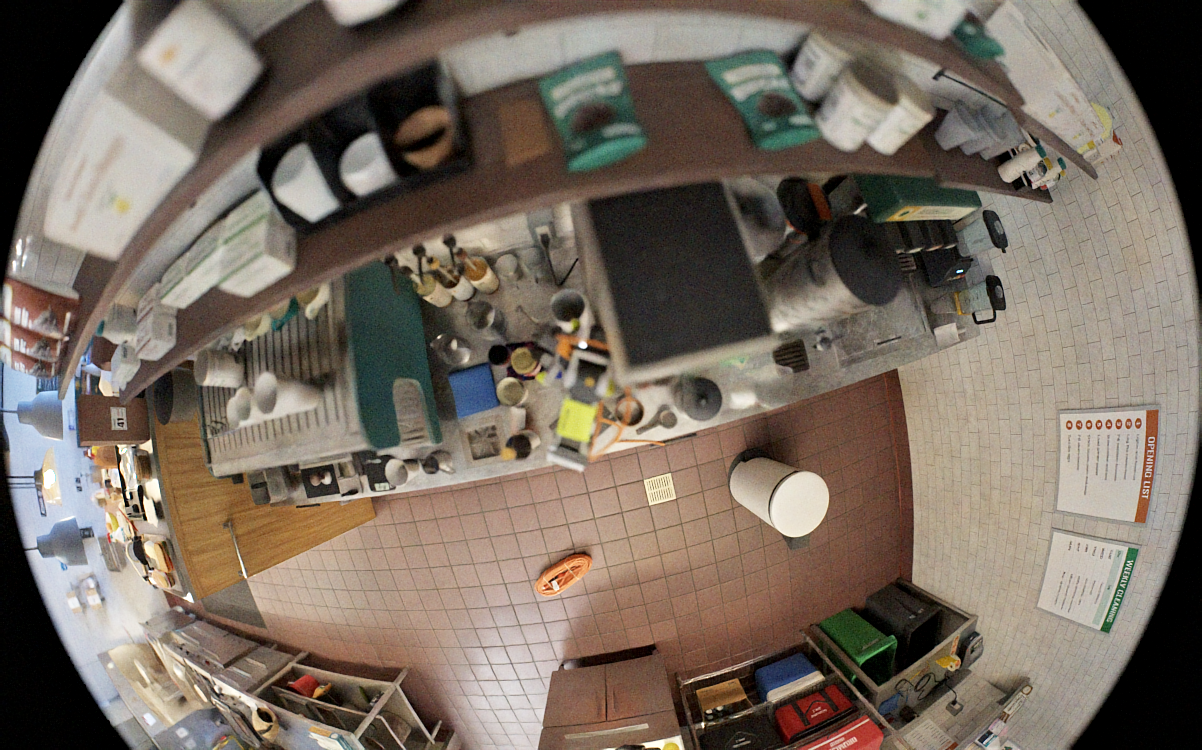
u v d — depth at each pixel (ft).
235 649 4.917
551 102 1.551
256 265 1.326
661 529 6.650
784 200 3.224
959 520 4.628
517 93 1.617
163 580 1.664
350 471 3.710
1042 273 2.417
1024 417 3.124
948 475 5.025
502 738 6.133
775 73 1.449
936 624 4.535
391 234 1.550
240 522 3.198
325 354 2.399
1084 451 1.802
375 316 2.774
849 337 3.971
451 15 0.578
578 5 0.616
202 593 2.052
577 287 4.004
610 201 1.706
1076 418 2.011
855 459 6.722
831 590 6.475
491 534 6.641
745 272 1.675
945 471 5.115
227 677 3.538
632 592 6.535
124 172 0.322
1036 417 2.861
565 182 1.564
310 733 3.123
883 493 6.646
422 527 6.643
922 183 2.373
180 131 0.449
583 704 4.803
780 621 6.433
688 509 6.675
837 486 6.679
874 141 1.562
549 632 6.455
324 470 3.788
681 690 5.669
